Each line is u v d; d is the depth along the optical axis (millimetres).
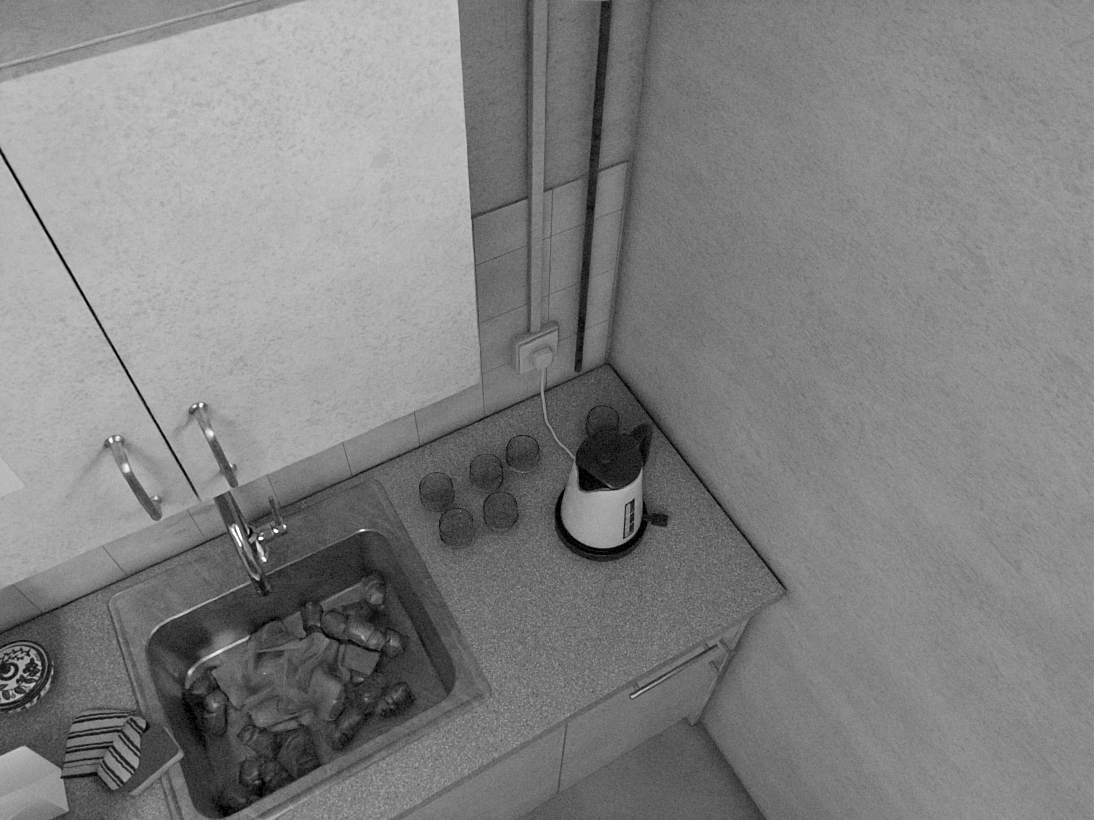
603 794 2313
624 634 1618
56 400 903
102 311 854
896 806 1645
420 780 1465
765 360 1441
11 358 841
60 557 1076
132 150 754
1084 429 951
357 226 938
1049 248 902
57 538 1050
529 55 1278
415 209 962
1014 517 1092
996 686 1251
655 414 1897
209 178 809
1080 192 849
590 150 1465
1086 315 895
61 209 760
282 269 928
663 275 1627
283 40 751
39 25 706
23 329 825
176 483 1086
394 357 1122
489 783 1755
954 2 887
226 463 1035
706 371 1627
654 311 1714
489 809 1917
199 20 716
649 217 1588
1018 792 1303
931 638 1342
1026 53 841
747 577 1687
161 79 723
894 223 1075
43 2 725
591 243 1626
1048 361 957
